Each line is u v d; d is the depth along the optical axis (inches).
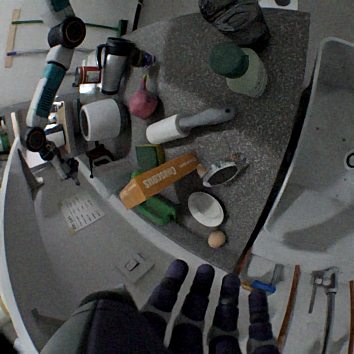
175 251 16.13
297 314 9.19
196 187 15.37
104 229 16.35
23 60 19.14
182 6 39.61
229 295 2.94
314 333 6.66
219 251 16.27
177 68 12.05
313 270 12.98
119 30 44.73
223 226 15.33
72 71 38.99
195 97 12.19
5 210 4.41
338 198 19.68
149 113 13.49
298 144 10.76
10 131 13.57
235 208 13.81
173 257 15.34
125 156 20.75
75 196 19.75
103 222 17.29
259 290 2.85
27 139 8.24
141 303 9.69
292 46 7.32
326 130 18.22
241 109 10.69
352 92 14.23
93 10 31.31
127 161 19.50
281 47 7.70
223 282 3.37
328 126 17.88
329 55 8.95
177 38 10.95
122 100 17.35
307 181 21.98
